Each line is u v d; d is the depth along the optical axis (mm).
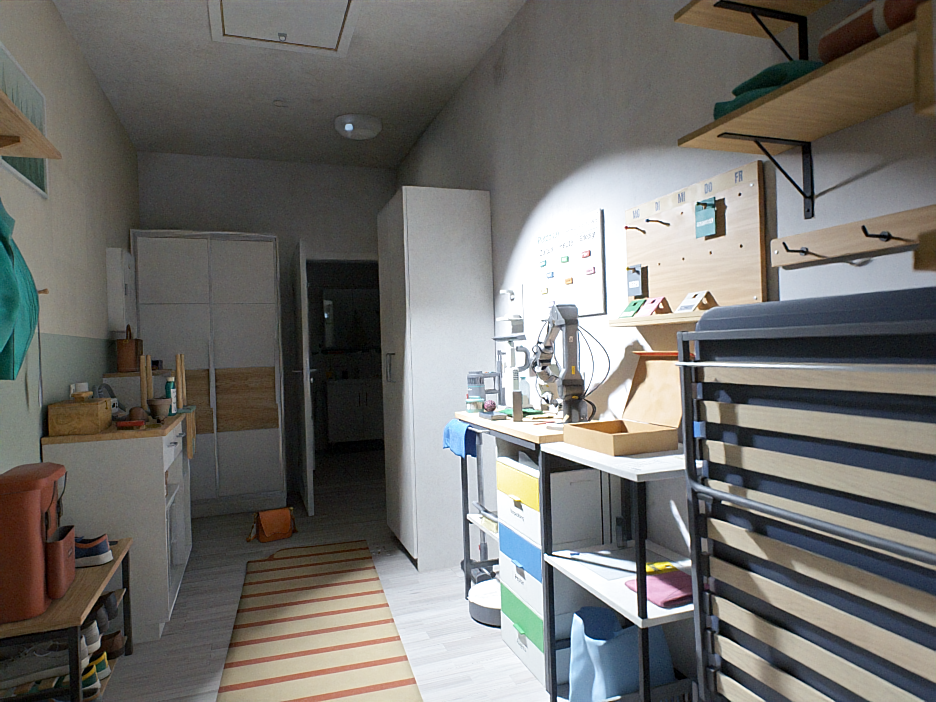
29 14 2465
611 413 2324
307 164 5278
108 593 2179
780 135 1415
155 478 2553
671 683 1810
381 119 4337
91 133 3404
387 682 2170
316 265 7567
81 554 2131
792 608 1228
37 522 1746
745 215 1638
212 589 3093
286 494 4664
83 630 1891
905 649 1015
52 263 2651
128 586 2437
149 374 3423
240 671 2278
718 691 1444
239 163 5091
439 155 4276
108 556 2169
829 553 1152
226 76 3590
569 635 2137
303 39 3195
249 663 2335
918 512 990
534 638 2174
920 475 982
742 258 1653
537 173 2850
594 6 2348
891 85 1150
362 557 3489
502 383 3328
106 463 2492
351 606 2825
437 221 3293
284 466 4661
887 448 1030
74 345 2941
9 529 1701
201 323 4485
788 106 1238
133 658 2410
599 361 2393
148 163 4860
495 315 3392
